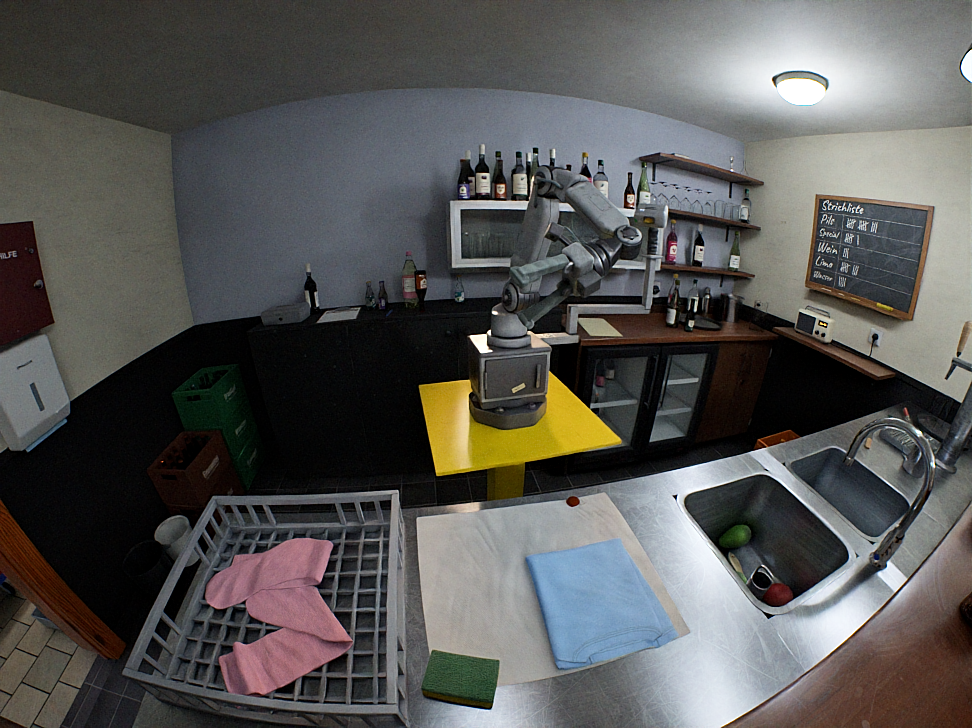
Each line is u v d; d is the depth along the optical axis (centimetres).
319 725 30.1
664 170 195.1
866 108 76.8
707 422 219.1
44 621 73.1
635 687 36.3
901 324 105.3
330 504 193.0
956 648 12.5
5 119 40.4
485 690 35.4
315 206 178.6
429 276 206.6
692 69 107.4
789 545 65.3
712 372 197.4
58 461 80.4
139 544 115.8
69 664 66.9
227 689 32.0
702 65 101.1
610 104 173.7
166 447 156.8
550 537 64.6
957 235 66.2
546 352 94.7
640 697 34.8
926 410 92.9
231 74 98.9
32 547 58.7
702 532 61.4
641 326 202.0
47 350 71.8
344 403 194.7
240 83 109.9
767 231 192.5
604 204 57.9
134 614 100.7
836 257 140.7
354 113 159.5
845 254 133.7
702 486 74.1
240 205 169.0
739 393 213.9
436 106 164.9
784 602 57.7
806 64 69.9
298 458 205.2
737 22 63.7
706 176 198.9
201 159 151.0
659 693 34.7
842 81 68.5
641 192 172.6
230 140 150.8
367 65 123.1
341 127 161.8
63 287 84.5
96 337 106.8
